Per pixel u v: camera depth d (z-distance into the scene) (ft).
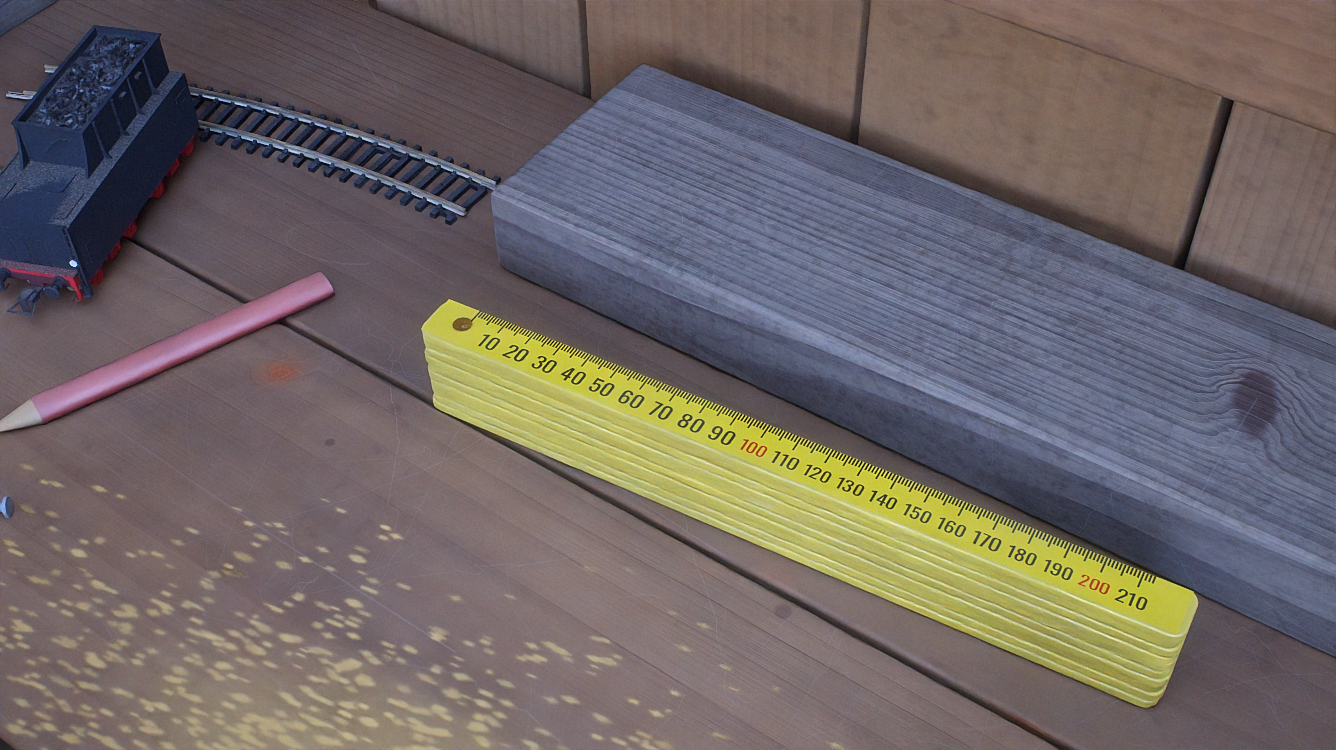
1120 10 1.330
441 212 1.844
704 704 1.380
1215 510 1.380
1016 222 1.650
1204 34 1.297
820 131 1.766
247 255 1.806
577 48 1.999
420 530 1.520
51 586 1.481
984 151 1.706
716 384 1.652
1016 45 1.597
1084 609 1.326
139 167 1.791
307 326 1.724
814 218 1.660
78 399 1.626
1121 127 1.583
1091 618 1.330
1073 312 1.555
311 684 1.401
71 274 1.711
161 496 1.555
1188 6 1.291
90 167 1.724
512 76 2.041
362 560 1.494
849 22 1.713
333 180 1.898
